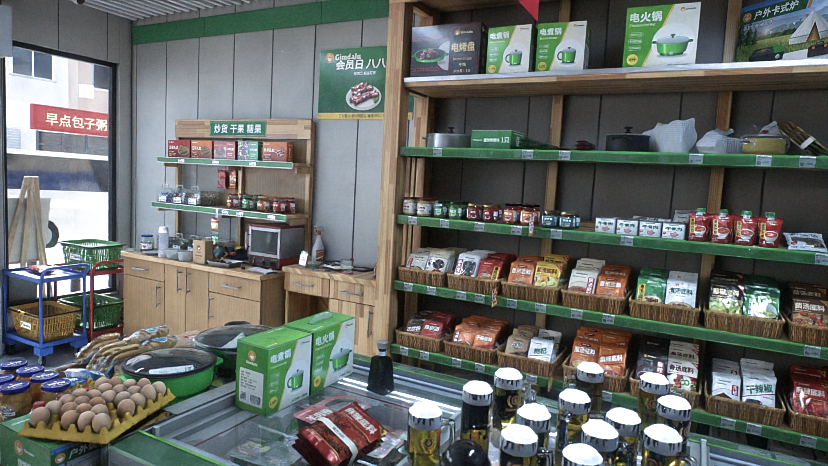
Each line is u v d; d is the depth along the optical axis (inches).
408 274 126.40
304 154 158.46
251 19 166.22
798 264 104.36
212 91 176.42
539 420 46.59
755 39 98.96
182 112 183.74
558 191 125.36
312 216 159.88
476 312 136.86
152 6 175.11
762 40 97.70
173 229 189.37
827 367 99.89
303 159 158.74
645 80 101.10
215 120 172.70
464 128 135.64
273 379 64.16
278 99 163.44
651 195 116.03
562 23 106.73
